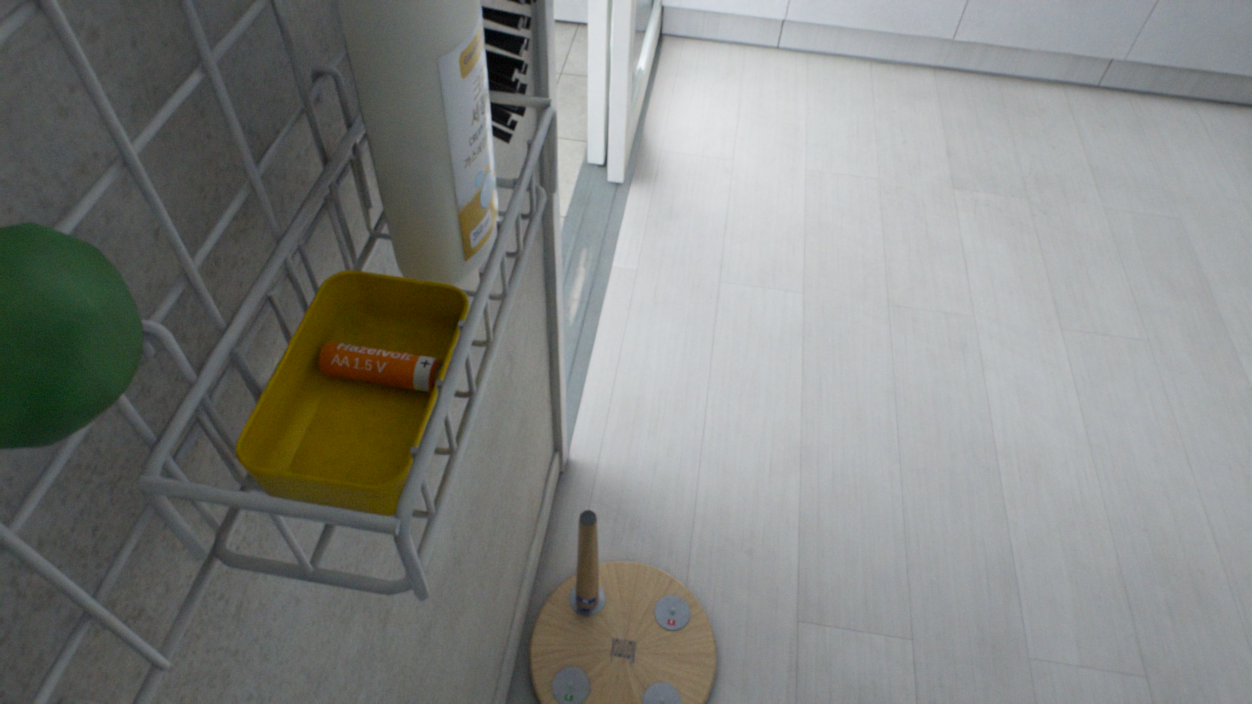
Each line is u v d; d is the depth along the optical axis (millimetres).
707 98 2291
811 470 1534
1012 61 2386
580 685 1248
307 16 379
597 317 1754
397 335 358
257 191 309
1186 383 1702
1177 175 2153
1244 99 2362
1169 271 1917
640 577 1364
